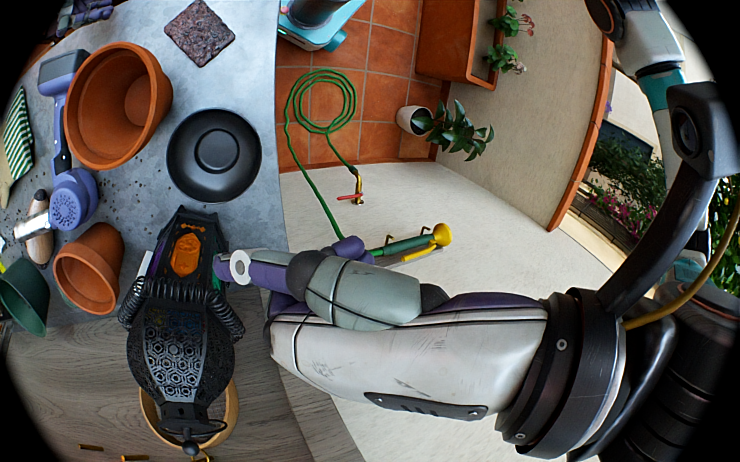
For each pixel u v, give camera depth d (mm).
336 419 219
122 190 190
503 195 1078
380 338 58
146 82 132
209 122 210
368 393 58
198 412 110
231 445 174
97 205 166
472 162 1215
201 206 284
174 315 140
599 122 515
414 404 53
